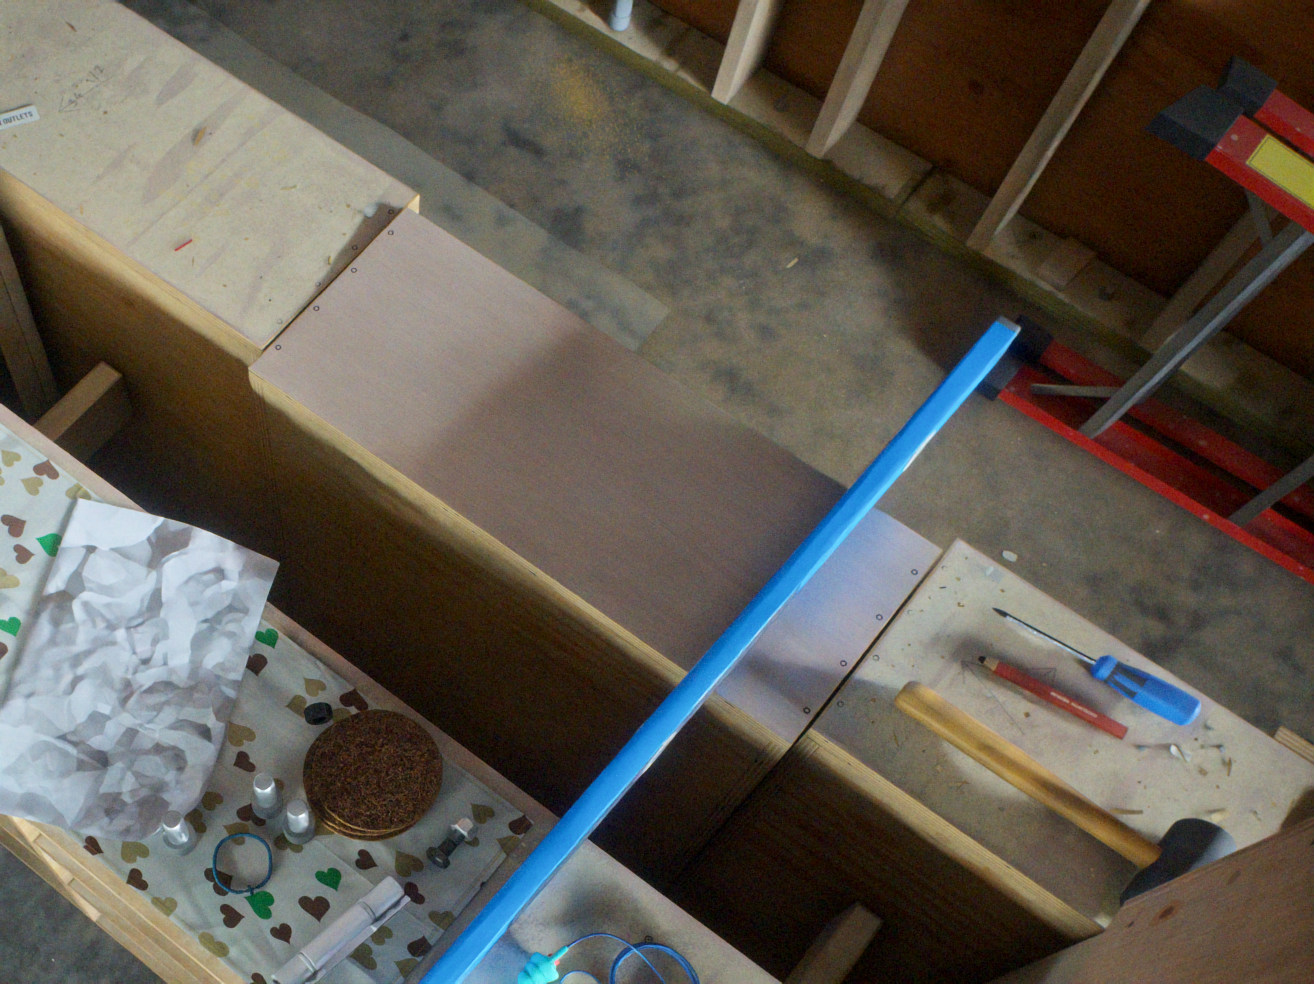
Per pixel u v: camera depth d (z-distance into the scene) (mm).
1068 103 2279
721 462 1384
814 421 2538
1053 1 2304
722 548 1353
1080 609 2405
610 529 1363
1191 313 2568
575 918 1231
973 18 2417
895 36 2539
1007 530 2459
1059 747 1283
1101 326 2562
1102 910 1230
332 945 1188
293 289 1463
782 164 2740
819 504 1366
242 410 1590
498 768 1921
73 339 1767
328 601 1846
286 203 1502
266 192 1507
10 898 2242
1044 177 2559
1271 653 2374
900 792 1273
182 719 1295
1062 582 2423
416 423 1406
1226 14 2147
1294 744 1286
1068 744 1284
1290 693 2349
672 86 2792
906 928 1483
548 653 1495
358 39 2857
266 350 1439
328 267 1473
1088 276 2597
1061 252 2593
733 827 1578
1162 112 1941
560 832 1196
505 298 1452
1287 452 2507
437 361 1429
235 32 2865
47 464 1391
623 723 1508
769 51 2741
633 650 1352
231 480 1781
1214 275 2342
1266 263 2022
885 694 1302
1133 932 1087
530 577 1377
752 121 2729
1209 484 2470
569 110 2789
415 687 1885
